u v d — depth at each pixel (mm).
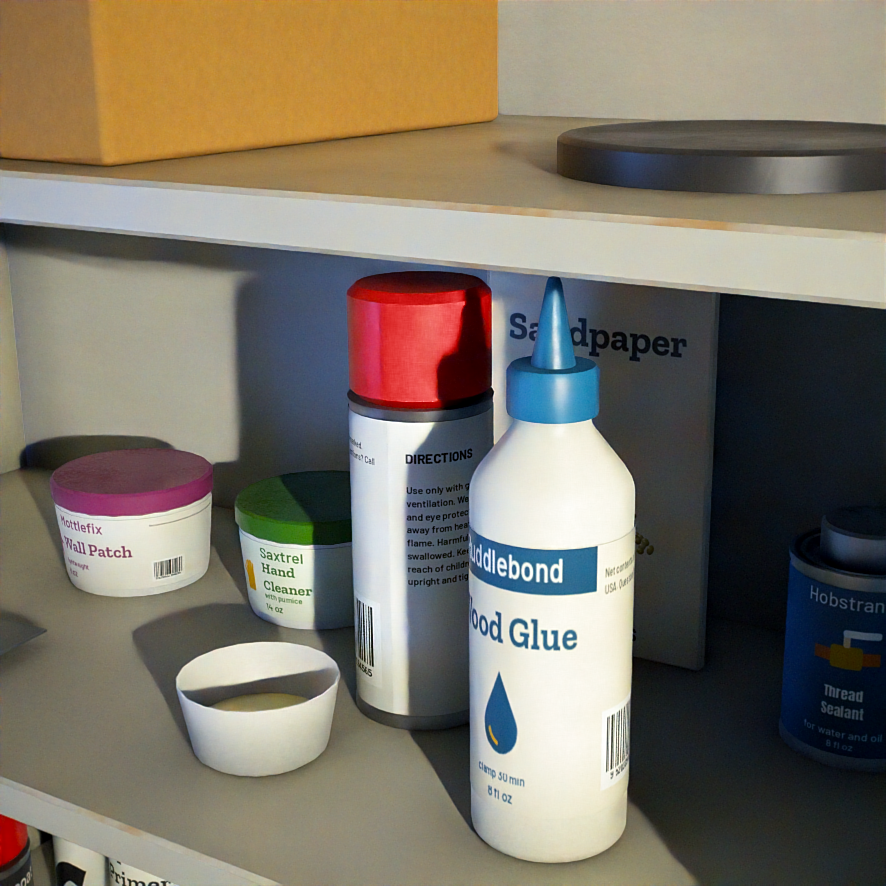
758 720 678
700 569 713
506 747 555
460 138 649
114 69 538
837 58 700
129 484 824
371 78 655
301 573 770
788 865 564
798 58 710
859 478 745
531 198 444
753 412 767
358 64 646
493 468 539
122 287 994
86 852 980
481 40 719
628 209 418
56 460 1073
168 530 823
